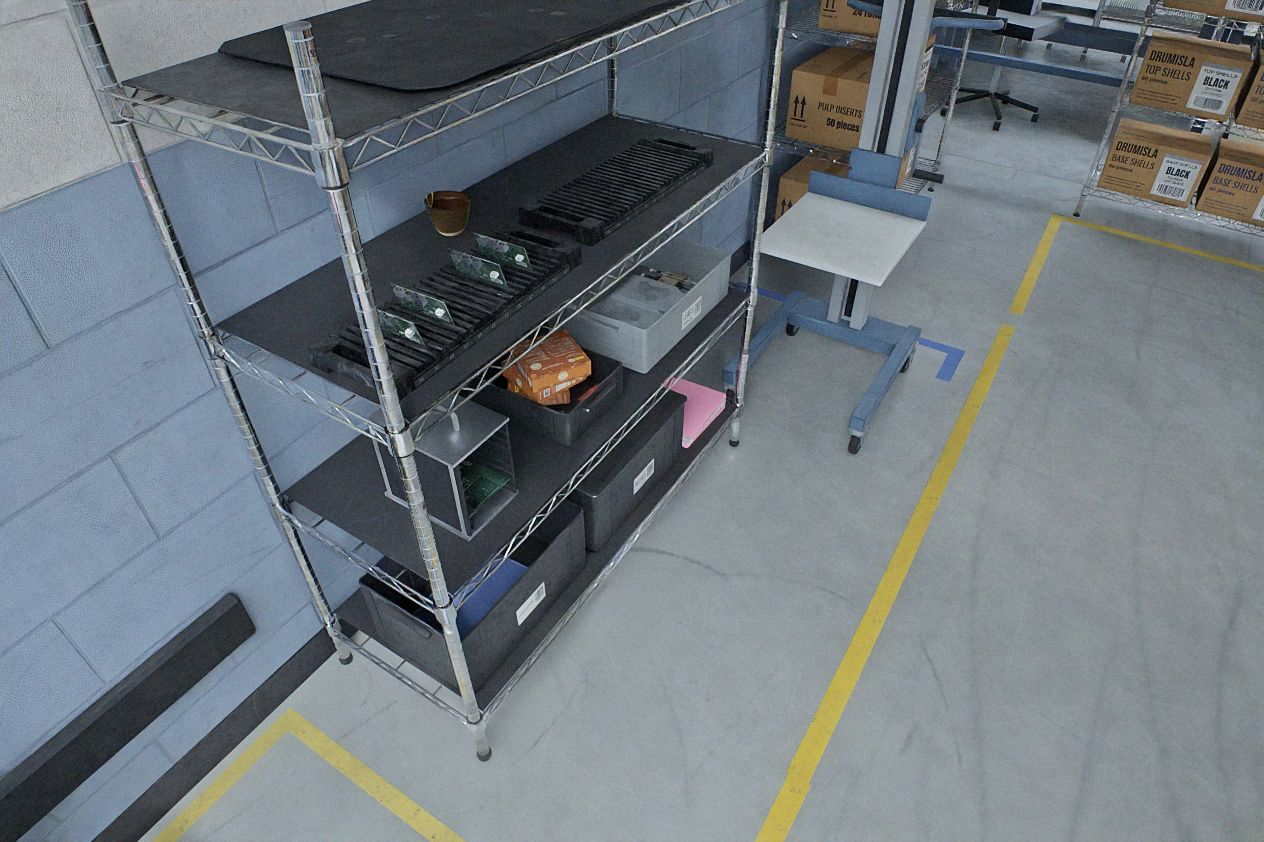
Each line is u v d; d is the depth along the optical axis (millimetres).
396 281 1342
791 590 1991
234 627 1508
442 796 1591
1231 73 3024
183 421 1294
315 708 1742
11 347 1020
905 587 1993
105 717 1313
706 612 1941
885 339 2536
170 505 1328
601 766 1640
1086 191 3556
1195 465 2328
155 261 1155
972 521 2165
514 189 1629
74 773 1293
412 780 1616
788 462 2354
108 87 964
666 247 2061
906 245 2109
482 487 1442
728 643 1872
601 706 1748
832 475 2310
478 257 1350
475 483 1450
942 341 2841
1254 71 3062
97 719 1300
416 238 1464
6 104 915
